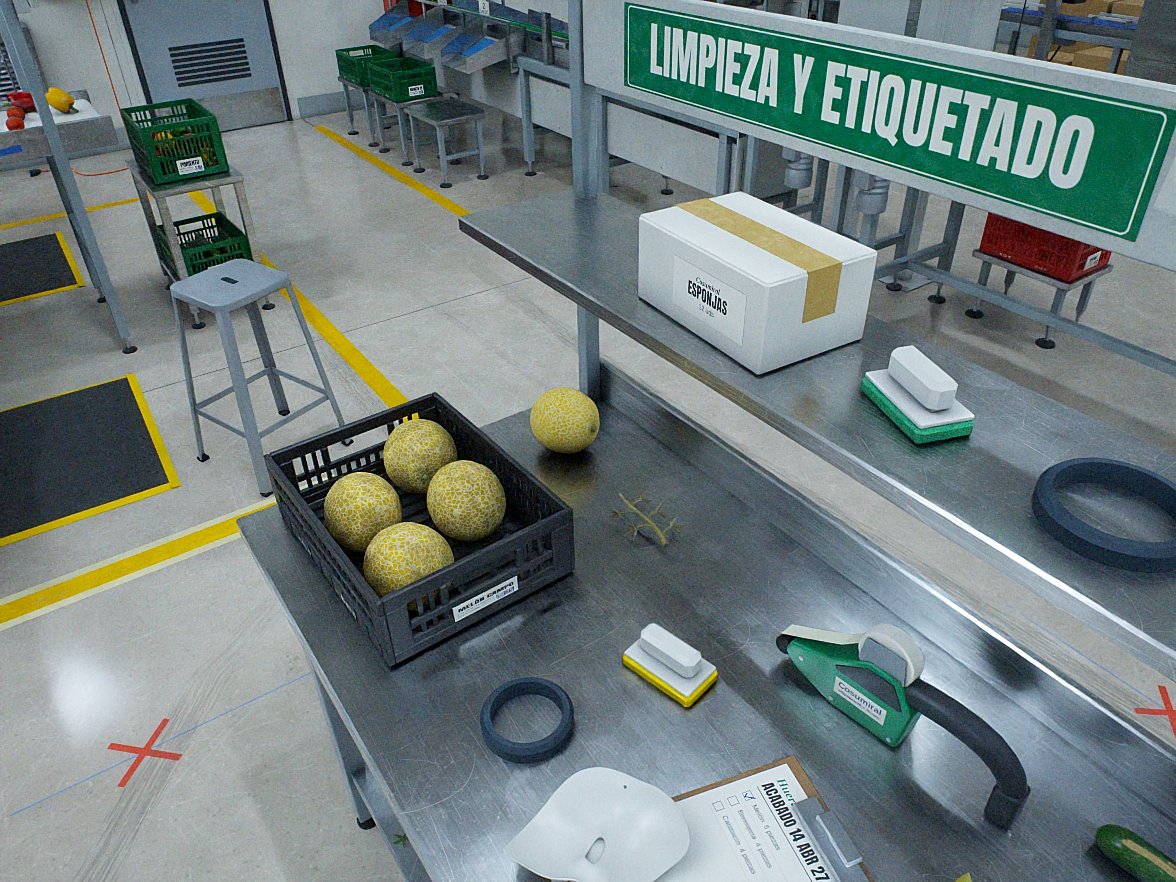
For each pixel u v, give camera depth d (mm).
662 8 1123
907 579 1144
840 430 855
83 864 1796
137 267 4383
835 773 989
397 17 6193
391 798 975
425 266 4327
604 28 1235
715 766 999
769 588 1235
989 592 2406
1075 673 2168
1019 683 1045
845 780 981
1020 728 1034
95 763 1998
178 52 6038
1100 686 2133
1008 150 806
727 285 938
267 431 2759
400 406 1428
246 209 3698
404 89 5466
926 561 2514
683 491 1422
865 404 894
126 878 1771
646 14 1152
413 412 1448
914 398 857
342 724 1660
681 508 1386
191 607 2408
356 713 1068
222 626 2347
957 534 744
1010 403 891
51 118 3098
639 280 1094
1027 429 852
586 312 1542
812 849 910
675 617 1192
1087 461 770
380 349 3623
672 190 5164
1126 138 718
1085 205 764
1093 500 759
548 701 1079
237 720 2093
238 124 6482
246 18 6185
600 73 1279
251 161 5837
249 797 1922
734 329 952
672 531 1340
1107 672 2168
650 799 931
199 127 3512
